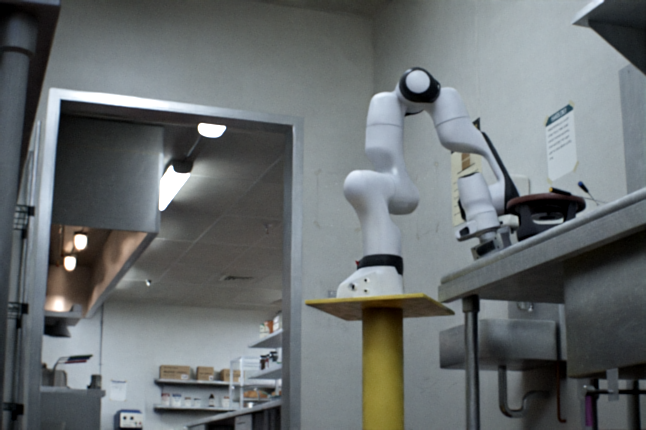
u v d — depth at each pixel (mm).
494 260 2768
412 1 5374
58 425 6312
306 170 5511
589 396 2274
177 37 5399
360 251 5525
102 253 10313
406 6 5445
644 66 3224
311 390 5251
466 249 4552
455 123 3152
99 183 7282
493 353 3556
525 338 3616
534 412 3896
